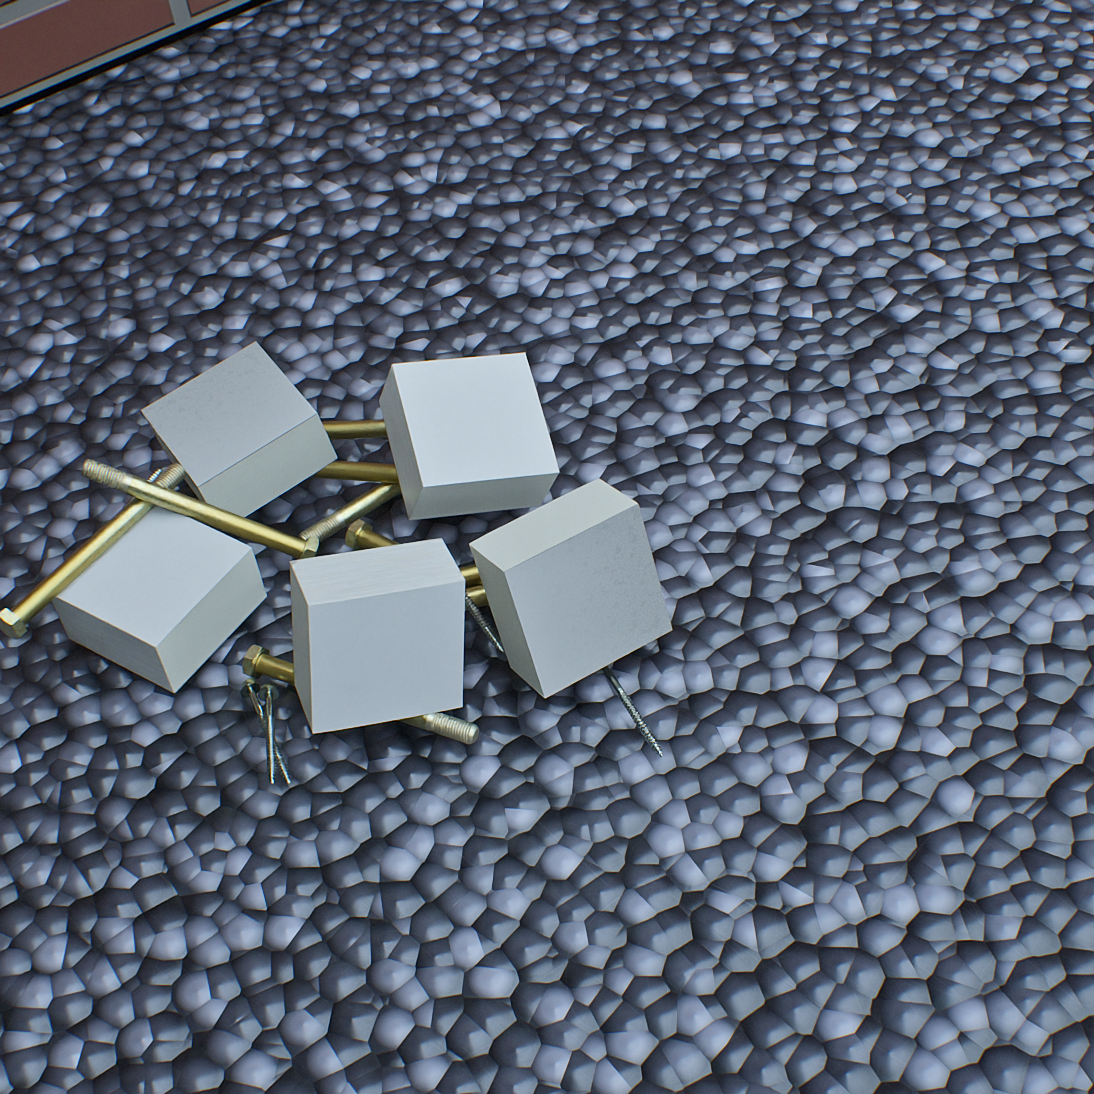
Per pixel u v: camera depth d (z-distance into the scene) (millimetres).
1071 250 1230
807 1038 847
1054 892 889
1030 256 1230
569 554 948
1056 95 1358
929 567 1044
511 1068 851
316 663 932
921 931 881
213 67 1499
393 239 1311
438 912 914
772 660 1007
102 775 994
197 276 1302
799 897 900
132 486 1041
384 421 1092
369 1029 872
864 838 921
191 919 924
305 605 919
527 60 1461
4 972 913
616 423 1153
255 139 1418
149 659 1006
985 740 956
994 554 1046
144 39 1514
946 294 1211
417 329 1237
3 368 1249
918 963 869
